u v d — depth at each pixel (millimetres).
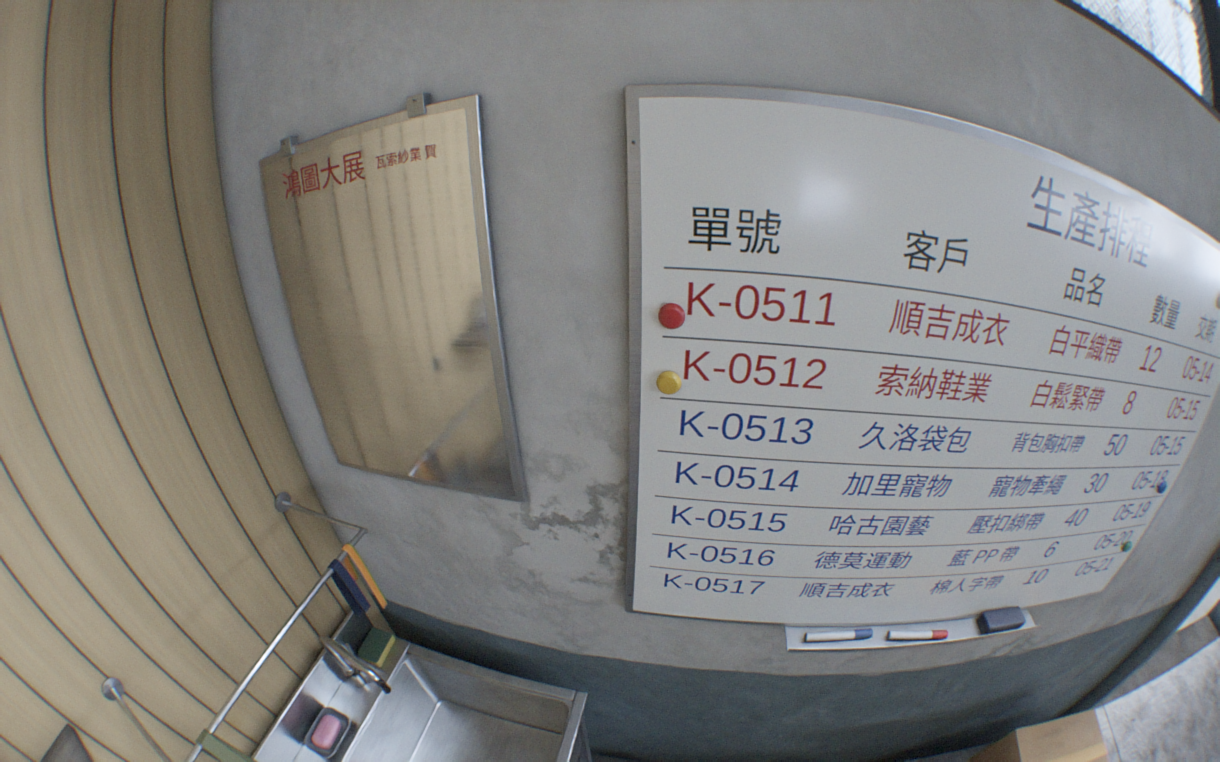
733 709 881
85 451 327
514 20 356
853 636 597
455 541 761
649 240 426
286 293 576
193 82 403
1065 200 267
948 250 345
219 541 566
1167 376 269
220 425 584
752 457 513
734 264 416
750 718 897
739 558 597
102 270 340
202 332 538
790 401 468
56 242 256
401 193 461
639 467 559
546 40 362
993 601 534
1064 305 315
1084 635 543
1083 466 381
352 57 400
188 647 453
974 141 285
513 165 434
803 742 950
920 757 976
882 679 722
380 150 440
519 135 417
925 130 300
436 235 477
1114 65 162
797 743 958
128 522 390
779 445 497
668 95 356
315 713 684
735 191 383
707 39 331
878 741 907
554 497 641
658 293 449
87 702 223
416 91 411
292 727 607
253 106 450
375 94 420
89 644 268
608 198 430
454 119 408
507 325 526
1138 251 239
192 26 352
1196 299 202
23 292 217
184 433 509
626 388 528
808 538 552
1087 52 177
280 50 403
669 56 347
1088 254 278
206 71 418
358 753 659
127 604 358
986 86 262
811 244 386
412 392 596
